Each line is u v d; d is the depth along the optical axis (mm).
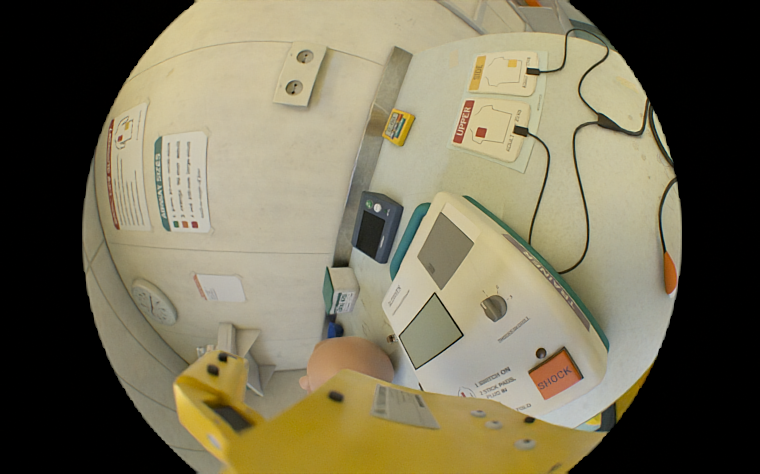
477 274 150
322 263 642
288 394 888
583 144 93
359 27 257
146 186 202
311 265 627
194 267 415
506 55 136
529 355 93
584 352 53
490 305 125
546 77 102
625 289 53
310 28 220
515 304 114
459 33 316
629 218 54
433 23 282
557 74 86
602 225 86
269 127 344
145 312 290
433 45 338
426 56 294
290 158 412
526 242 152
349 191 515
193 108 204
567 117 100
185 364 575
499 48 142
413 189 355
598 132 70
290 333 804
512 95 155
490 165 207
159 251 309
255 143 349
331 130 414
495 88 174
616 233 70
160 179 231
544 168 142
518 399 86
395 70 355
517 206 178
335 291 531
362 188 526
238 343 586
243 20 115
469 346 148
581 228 109
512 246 131
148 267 290
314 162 445
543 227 149
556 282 105
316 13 191
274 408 745
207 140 276
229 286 517
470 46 187
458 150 253
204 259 425
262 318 671
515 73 138
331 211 546
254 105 294
